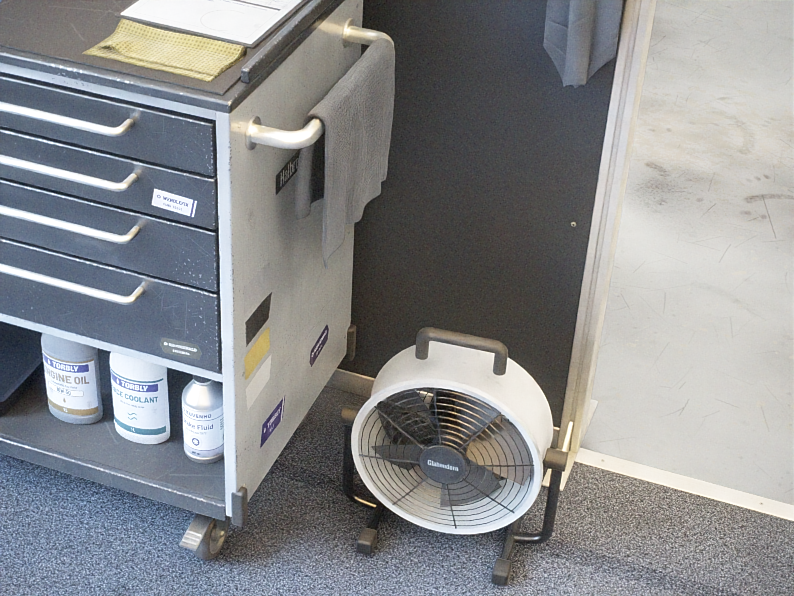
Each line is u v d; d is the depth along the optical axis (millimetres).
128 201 2055
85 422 2477
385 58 2198
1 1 2107
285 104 2100
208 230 2037
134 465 2405
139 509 2564
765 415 2867
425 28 2370
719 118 3895
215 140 1953
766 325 3119
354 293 2724
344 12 2247
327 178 2057
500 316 2633
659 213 3477
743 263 3315
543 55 2322
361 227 2634
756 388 2937
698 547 2555
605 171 2393
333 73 2266
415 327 2716
